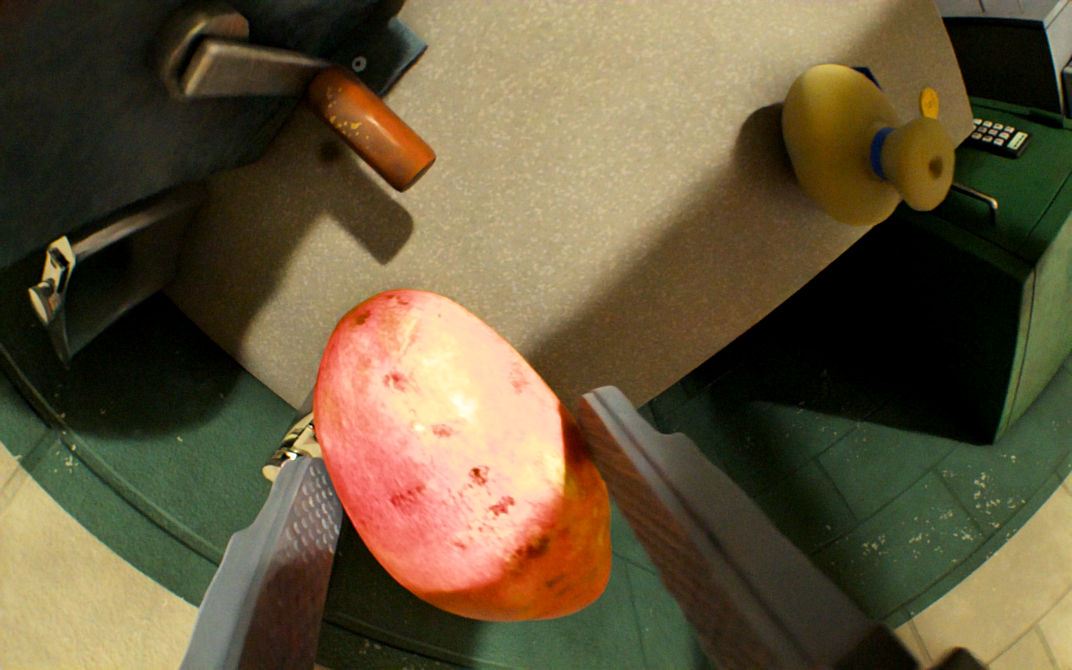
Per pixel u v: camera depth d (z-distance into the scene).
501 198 0.205
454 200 0.204
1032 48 0.218
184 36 0.054
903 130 0.105
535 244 0.220
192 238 0.196
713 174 0.202
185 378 0.205
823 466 0.741
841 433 0.754
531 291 0.235
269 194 0.190
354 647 0.190
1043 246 0.229
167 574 0.128
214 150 0.125
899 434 0.637
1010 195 0.294
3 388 0.078
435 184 0.199
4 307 0.088
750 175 0.202
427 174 0.196
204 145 0.115
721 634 0.051
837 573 0.568
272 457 0.139
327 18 0.118
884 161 0.123
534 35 0.161
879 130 0.125
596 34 0.162
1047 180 0.235
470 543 0.092
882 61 0.156
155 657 0.092
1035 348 0.310
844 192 0.154
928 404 0.613
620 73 0.173
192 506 0.165
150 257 0.166
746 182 0.204
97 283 0.123
